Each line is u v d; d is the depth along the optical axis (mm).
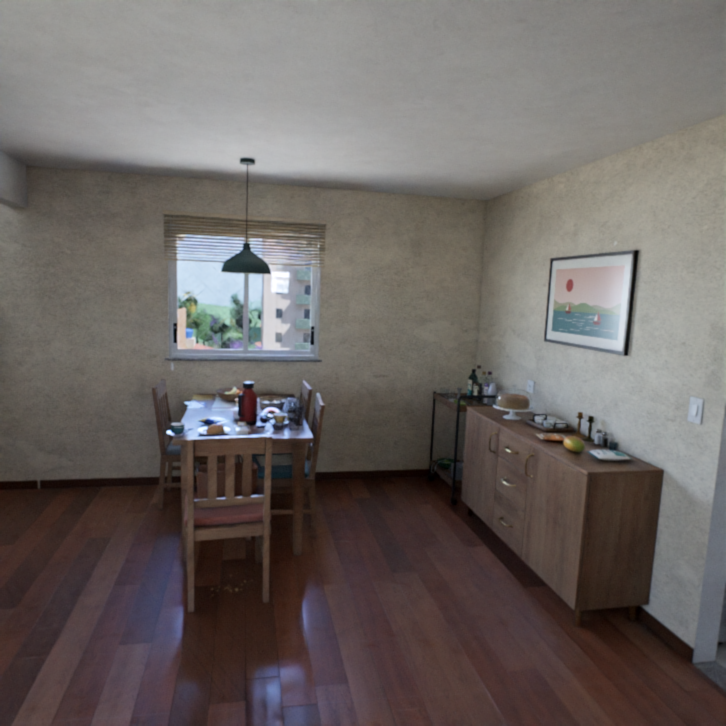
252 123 2818
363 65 2044
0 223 4083
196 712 2150
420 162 3515
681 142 2652
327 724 2115
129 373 4408
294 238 4570
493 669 2463
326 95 2373
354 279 4663
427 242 4745
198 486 2941
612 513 2714
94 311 4294
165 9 1684
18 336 4211
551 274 3740
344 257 4621
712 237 2470
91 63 2123
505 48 1860
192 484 2721
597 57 1902
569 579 2792
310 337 4703
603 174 3232
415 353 4861
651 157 2849
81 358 4322
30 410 4300
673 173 2700
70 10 1713
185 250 4329
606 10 1593
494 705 2246
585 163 3380
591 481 2665
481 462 3845
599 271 3232
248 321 4588
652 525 2771
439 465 4779
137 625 2682
